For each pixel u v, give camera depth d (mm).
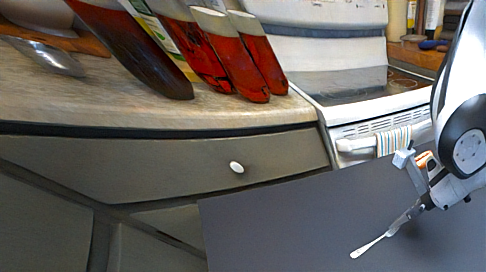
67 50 680
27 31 667
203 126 591
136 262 585
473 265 445
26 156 540
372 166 755
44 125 532
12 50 623
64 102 508
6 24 668
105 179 594
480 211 578
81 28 776
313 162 821
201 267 783
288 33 892
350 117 719
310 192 630
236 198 593
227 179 701
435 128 282
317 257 455
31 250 458
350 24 953
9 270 421
